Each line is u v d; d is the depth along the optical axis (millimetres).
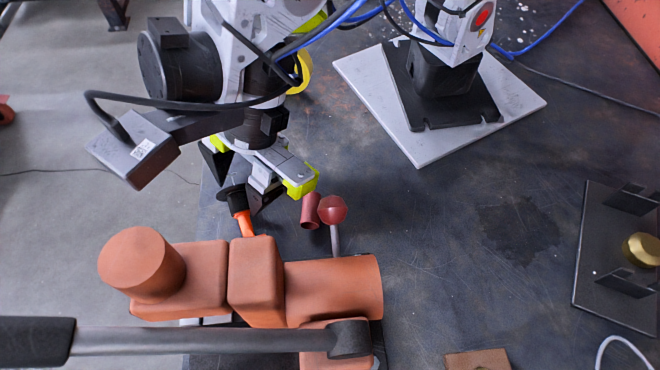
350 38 614
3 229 1421
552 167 477
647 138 502
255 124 340
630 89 550
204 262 272
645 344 366
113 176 1547
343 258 345
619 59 585
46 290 1298
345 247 421
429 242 424
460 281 400
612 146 495
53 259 1357
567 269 407
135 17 2114
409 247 421
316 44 606
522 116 515
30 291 1296
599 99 540
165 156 258
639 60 583
